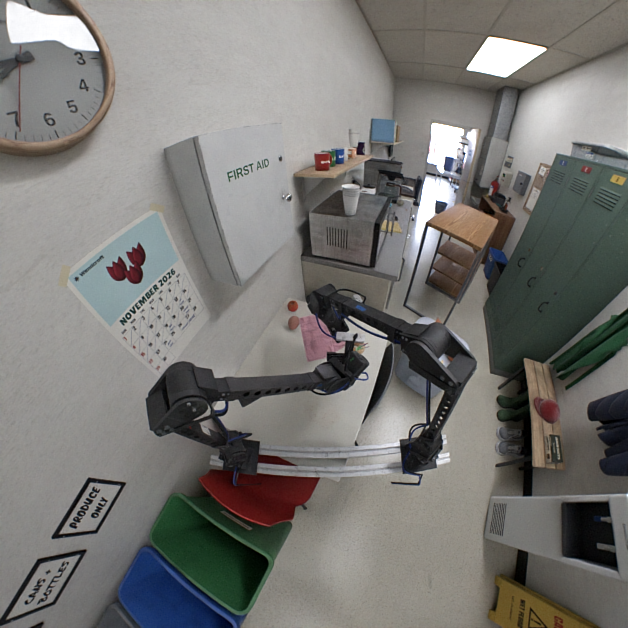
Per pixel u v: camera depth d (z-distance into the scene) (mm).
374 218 1012
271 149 547
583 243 665
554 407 848
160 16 154
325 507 1081
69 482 251
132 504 433
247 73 432
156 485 550
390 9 685
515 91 1467
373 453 685
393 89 2535
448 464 1183
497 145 2181
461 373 337
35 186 151
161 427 275
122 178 300
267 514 605
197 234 555
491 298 1946
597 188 520
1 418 140
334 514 1045
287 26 420
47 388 232
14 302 165
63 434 258
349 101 1197
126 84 197
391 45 1259
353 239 1103
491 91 1876
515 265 1495
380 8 688
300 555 852
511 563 590
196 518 696
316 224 1120
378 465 653
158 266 483
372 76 1440
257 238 657
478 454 1182
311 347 1052
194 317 669
